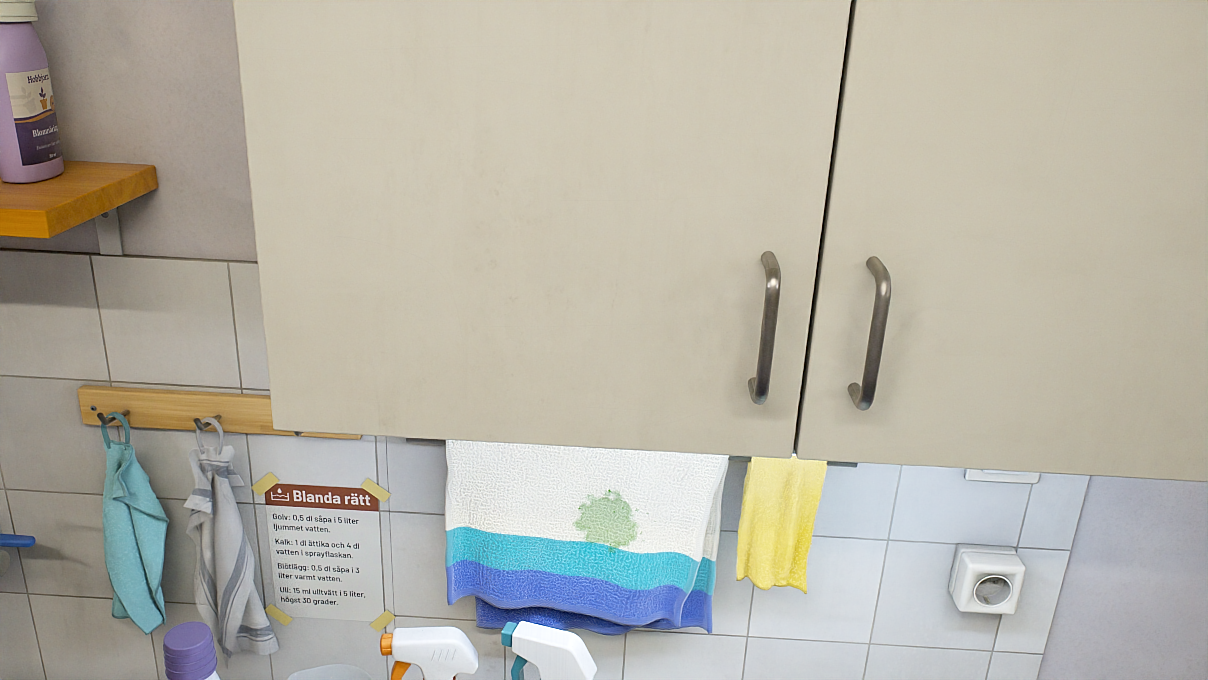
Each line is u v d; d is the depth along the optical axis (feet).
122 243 3.377
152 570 3.641
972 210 2.125
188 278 3.388
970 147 2.074
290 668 4.011
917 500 3.600
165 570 3.853
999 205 2.118
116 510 3.536
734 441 2.358
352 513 3.716
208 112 3.196
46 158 2.966
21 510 3.774
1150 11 1.960
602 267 2.207
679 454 3.282
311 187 2.165
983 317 2.215
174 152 3.250
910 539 3.664
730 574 3.754
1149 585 3.728
